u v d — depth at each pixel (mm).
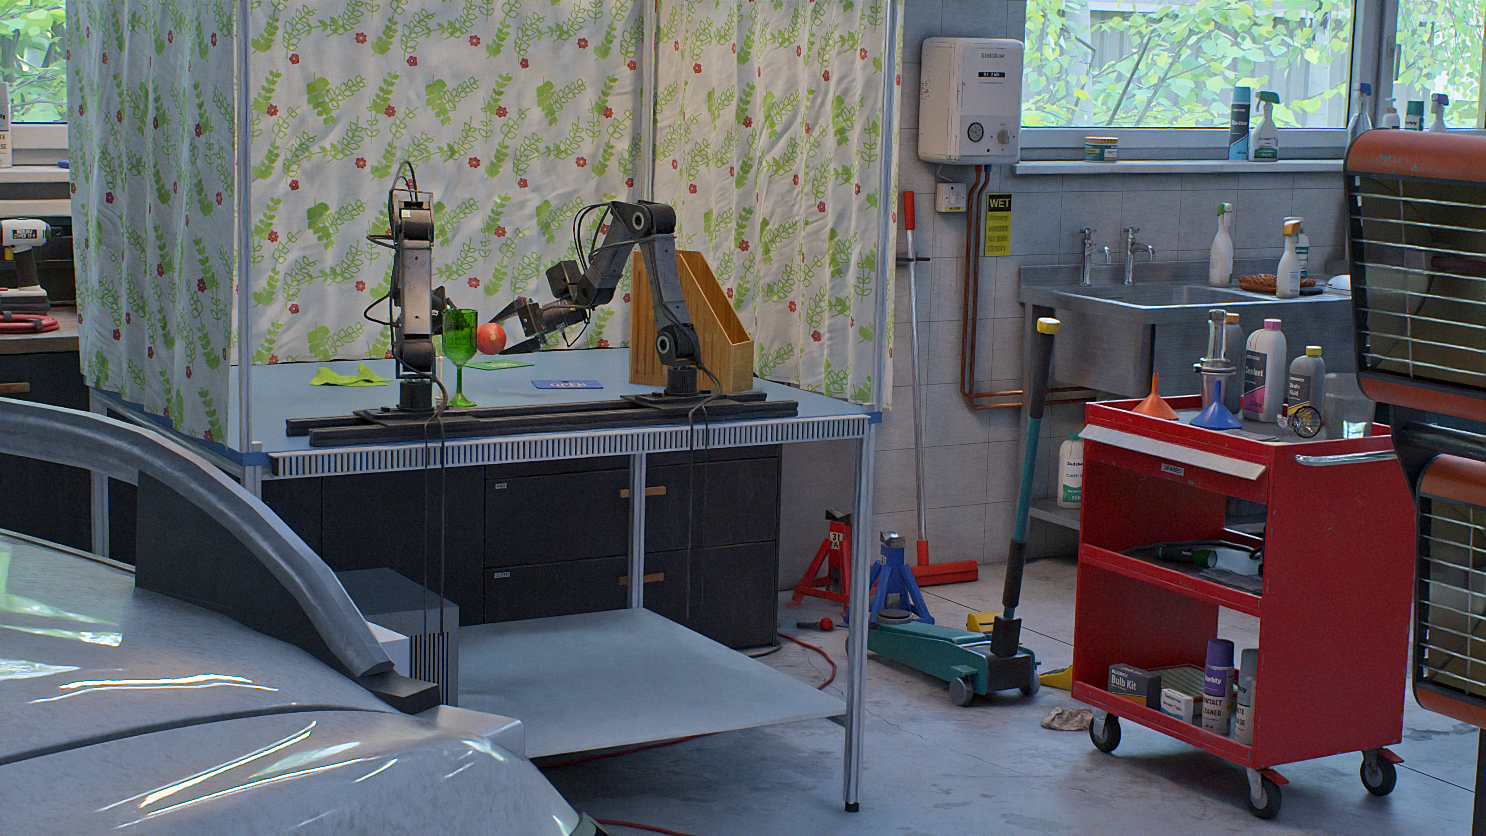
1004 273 7707
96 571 1207
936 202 7526
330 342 5707
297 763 925
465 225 5835
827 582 7319
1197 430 5387
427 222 4764
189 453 1159
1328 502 5288
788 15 5460
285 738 954
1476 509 2068
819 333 5416
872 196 5204
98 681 947
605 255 5122
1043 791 5493
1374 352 2032
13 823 813
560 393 5300
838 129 5287
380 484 6027
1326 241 8407
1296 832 5257
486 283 5884
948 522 7740
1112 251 7921
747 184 5668
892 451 7585
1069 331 7596
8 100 6091
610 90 5981
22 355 5522
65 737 879
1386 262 2023
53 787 845
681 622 6544
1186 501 5916
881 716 6059
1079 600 5787
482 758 1015
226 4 4356
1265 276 7962
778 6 5483
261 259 5578
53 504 5610
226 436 4504
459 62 5758
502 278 5903
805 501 7371
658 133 6011
